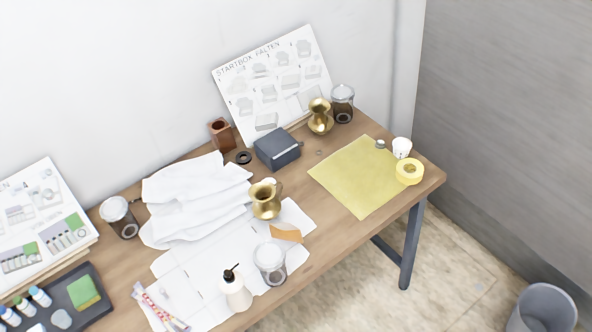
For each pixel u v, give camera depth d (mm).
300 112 1701
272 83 1623
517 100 1592
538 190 1725
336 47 1850
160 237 1382
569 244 1722
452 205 2265
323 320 2058
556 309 1822
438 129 2054
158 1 1271
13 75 1129
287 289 1262
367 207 1422
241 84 1566
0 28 1044
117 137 1448
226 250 1362
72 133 1337
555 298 1803
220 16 1430
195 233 1406
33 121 1236
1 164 1242
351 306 2091
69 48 1186
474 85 1731
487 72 1642
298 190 1497
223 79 1531
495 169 1873
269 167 1555
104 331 1218
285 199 1473
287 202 1464
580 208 1589
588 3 1193
